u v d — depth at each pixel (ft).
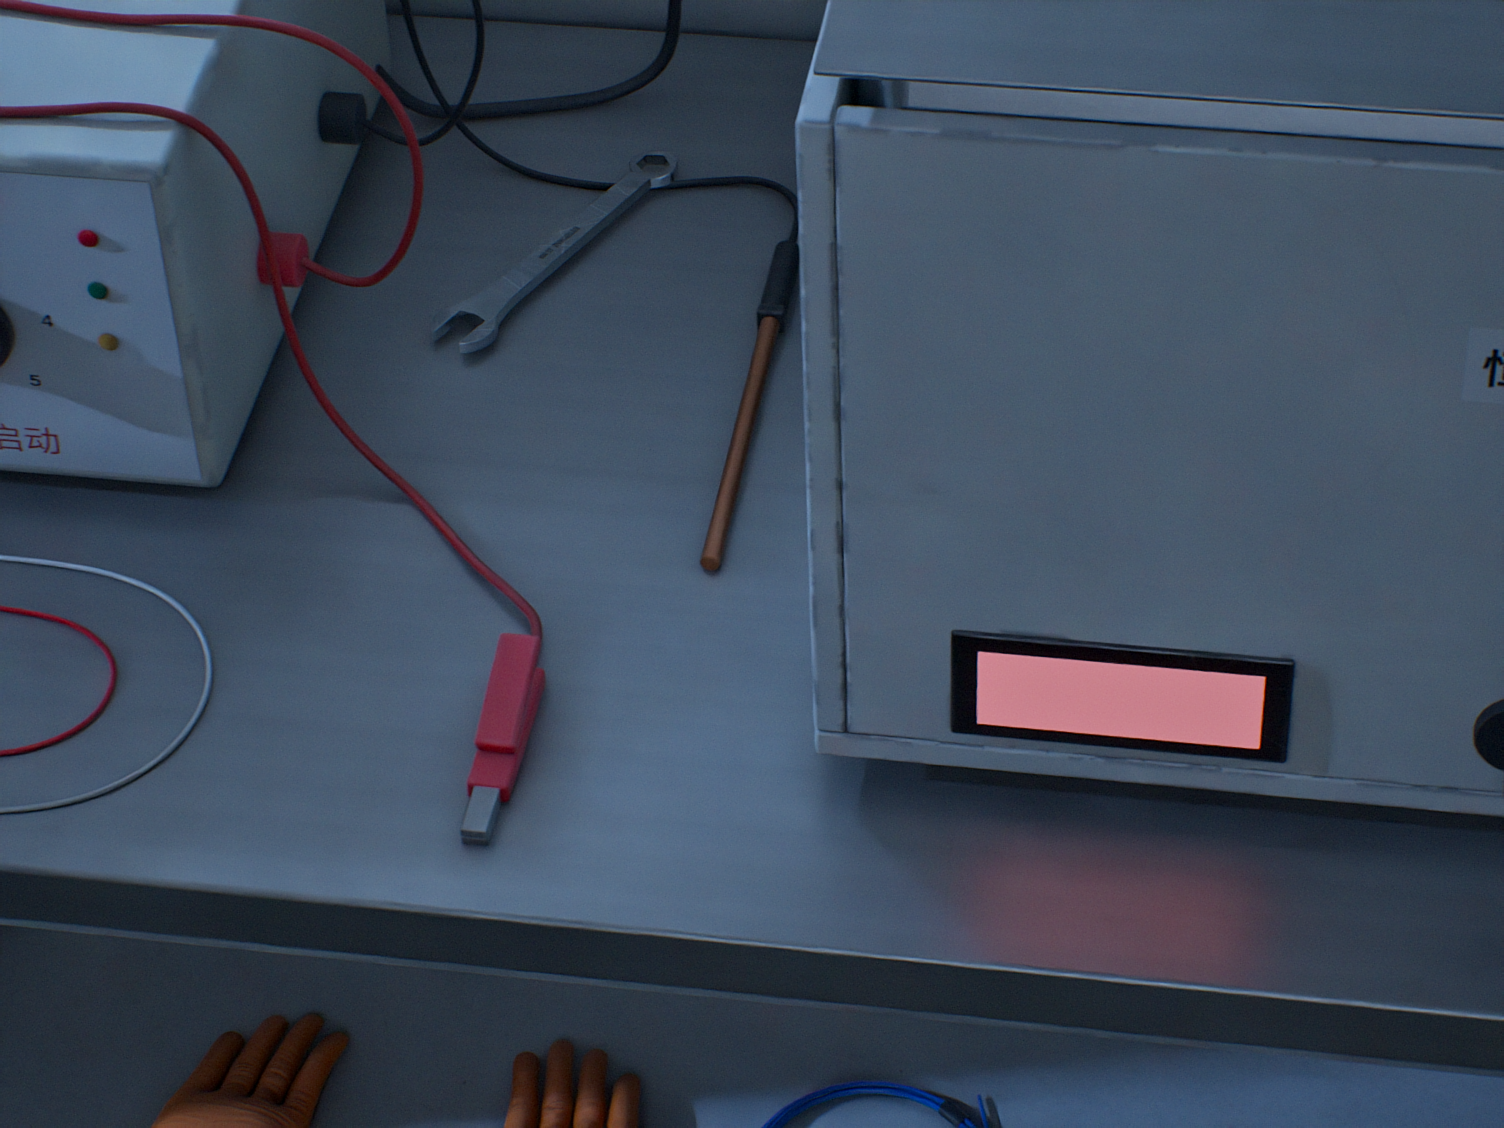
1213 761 4.294
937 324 3.925
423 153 5.420
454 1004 6.833
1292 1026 4.188
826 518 4.137
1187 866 4.309
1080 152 3.745
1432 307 3.804
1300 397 3.911
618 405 4.973
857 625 4.240
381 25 5.425
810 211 3.851
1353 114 3.719
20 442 4.806
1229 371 3.903
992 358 3.944
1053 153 3.751
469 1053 6.744
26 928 7.010
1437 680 4.152
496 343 5.081
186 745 4.512
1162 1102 6.607
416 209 4.812
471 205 5.321
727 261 5.203
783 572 4.712
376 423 4.961
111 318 4.635
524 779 4.450
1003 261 3.854
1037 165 3.764
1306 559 4.063
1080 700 4.247
